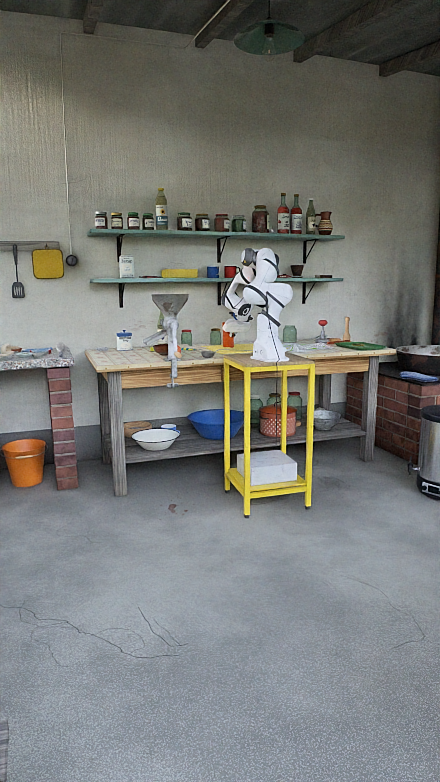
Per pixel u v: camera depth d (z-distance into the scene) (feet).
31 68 9.941
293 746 4.357
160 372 9.652
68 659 5.439
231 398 12.752
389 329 13.898
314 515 8.906
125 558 7.531
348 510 9.085
